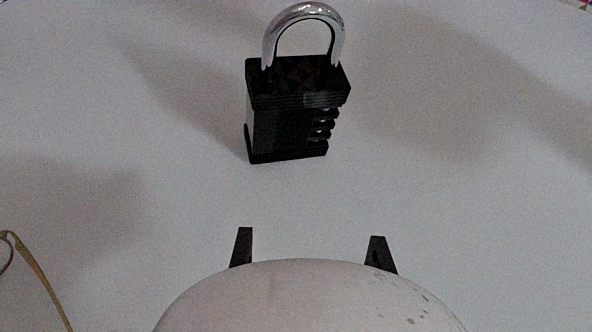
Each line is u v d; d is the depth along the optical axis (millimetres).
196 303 65
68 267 185
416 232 227
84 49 274
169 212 210
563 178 273
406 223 230
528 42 377
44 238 191
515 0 426
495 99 315
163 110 252
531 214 249
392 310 61
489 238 233
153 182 219
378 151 261
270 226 215
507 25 390
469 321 200
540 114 313
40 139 224
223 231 208
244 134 245
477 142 281
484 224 239
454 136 281
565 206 258
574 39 395
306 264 70
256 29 320
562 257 233
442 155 268
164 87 265
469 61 342
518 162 276
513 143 287
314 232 217
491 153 277
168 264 193
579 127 311
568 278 225
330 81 194
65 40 277
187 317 63
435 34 359
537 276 223
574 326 208
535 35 387
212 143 243
